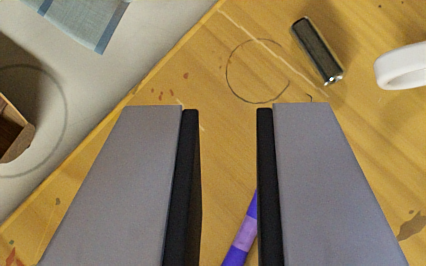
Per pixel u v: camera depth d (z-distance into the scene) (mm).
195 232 84
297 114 91
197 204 89
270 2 454
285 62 441
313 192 77
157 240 70
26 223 434
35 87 480
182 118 91
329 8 448
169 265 68
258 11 453
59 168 441
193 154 84
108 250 68
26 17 495
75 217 72
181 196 77
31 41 489
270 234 72
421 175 412
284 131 87
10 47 490
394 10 442
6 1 500
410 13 440
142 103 446
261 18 451
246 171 426
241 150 430
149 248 69
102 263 67
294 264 67
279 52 444
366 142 422
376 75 388
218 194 424
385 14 442
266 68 442
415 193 410
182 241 71
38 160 465
